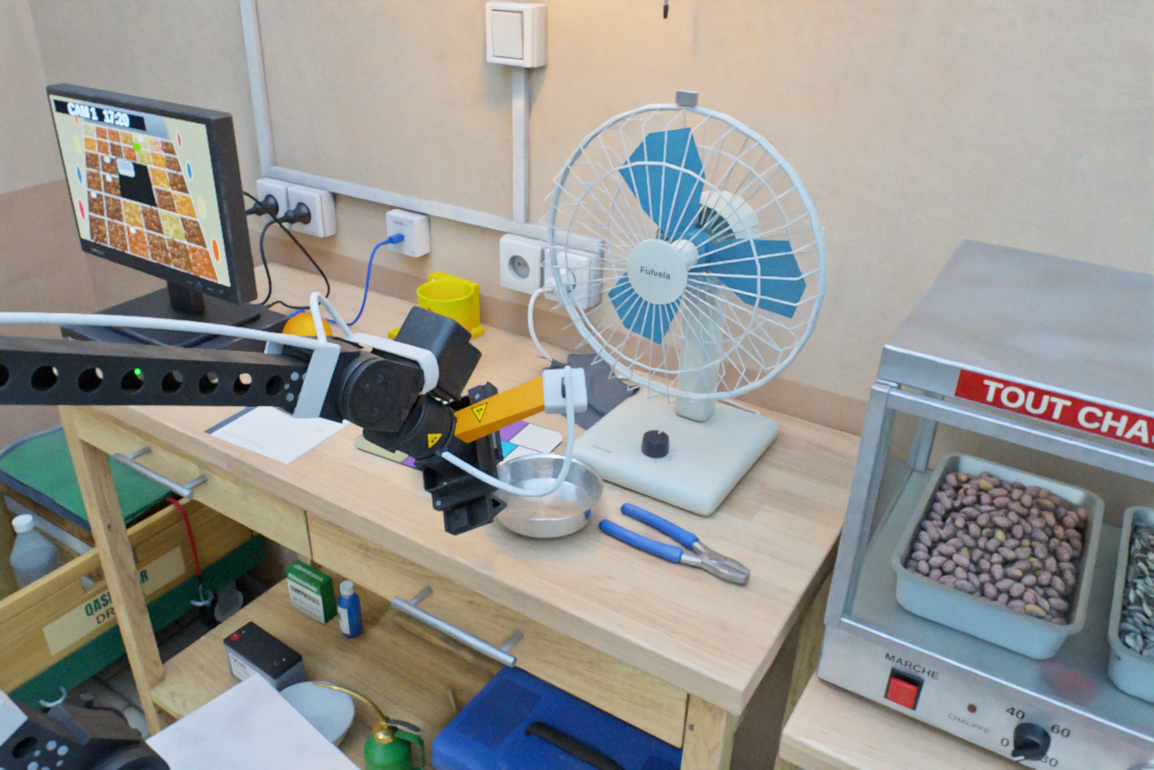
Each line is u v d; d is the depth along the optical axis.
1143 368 0.668
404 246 1.462
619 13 1.145
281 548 2.118
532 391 0.772
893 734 0.809
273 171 1.600
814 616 1.262
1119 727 0.693
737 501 1.044
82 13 1.759
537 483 1.046
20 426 2.077
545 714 1.409
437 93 1.352
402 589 1.061
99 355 0.527
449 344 0.764
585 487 1.032
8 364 0.485
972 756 0.788
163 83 1.701
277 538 1.175
